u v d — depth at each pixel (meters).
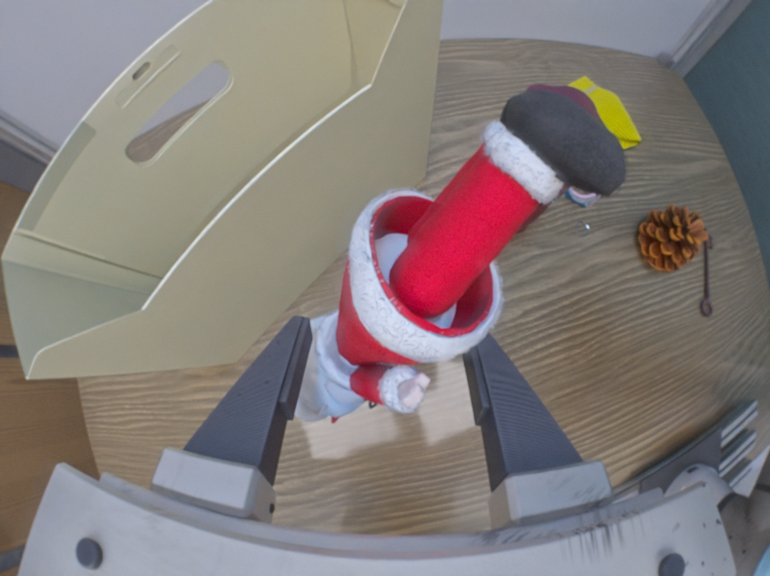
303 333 0.093
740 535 0.121
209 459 0.056
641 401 0.317
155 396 0.347
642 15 0.289
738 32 0.219
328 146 0.185
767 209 0.351
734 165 0.420
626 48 0.385
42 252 0.134
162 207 0.219
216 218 0.157
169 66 0.132
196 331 0.223
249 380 0.077
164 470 0.051
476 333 0.069
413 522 0.314
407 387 0.075
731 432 0.268
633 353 0.326
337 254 0.348
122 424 0.343
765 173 0.328
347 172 0.229
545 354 0.333
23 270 0.120
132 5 0.181
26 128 0.226
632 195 0.353
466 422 0.328
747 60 0.241
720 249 0.335
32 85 0.177
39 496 0.345
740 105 0.328
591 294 0.339
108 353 0.144
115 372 0.161
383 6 0.165
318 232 0.271
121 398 0.348
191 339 0.224
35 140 0.256
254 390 0.074
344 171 0.224
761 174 0.342
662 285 0.335
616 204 0.352
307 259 0.296
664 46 0.349
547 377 0.330
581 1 0.295
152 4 0.197
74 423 0.566
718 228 0.339
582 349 0.331
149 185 0.191
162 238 0.243
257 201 0.174
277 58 0.193
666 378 0.318
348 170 0.227
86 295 0.180
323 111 0.289
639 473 0.303
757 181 0.361
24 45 0.115
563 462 0.059
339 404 0.116
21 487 0.301
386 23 0.181
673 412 0.311
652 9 0.266
